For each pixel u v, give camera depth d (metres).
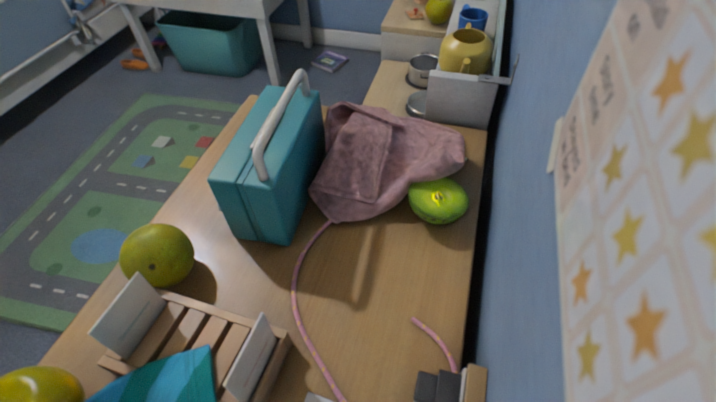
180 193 0.518
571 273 0.174
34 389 0.301
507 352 0.270
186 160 1.684
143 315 0.357
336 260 0.447
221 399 0.326
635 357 0.112
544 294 0.213
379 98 1.086
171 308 0.380
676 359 0.094
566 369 0.159
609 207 0.148
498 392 0.273
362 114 0.511
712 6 0.108
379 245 0.459
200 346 0.356
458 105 0.591
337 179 0.473
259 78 2.099
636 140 0.137
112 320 0.323
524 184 0.323
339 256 0.450
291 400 0.352
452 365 0.365
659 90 0.128
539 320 0.213
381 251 0.454
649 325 0.108
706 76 0.104
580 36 0.242
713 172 0.094
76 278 1.317
